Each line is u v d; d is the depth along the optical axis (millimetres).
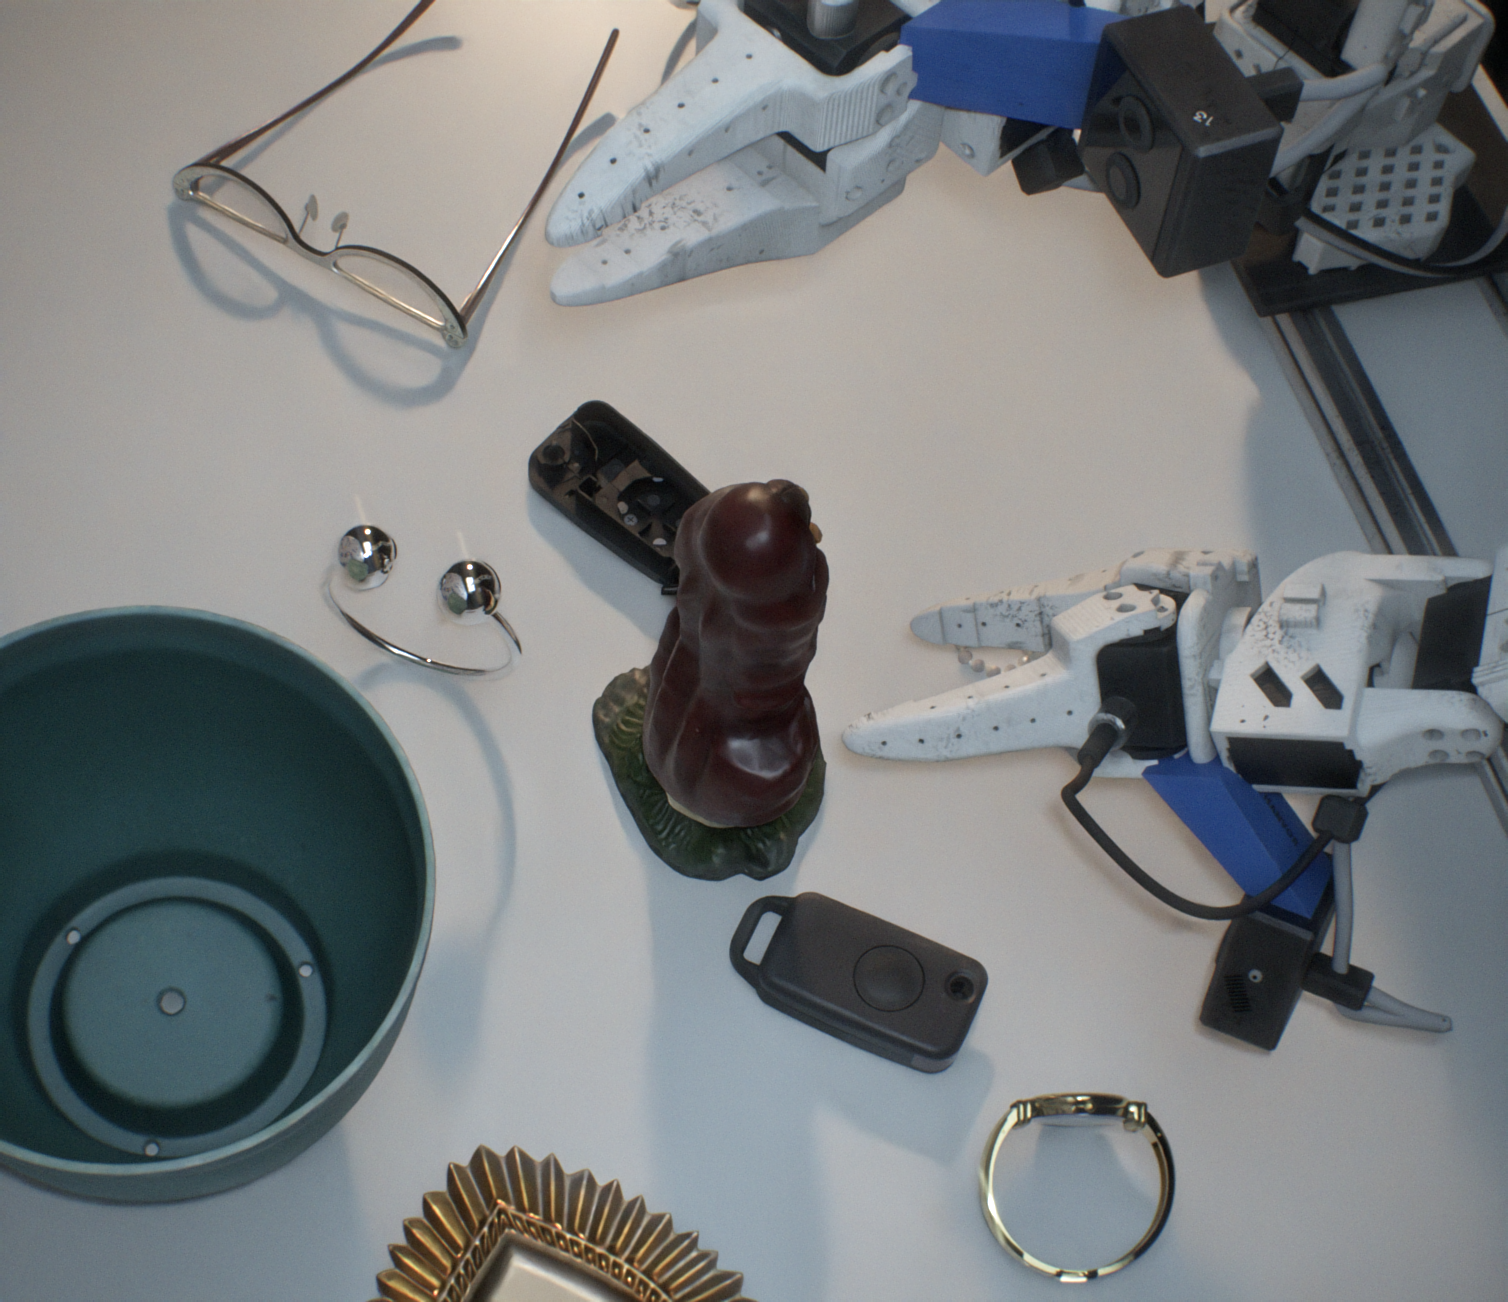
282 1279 662
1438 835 765
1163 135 494
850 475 815
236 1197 673
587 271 528
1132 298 864
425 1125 689
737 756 678
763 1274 676
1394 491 811
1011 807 757
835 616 787
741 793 681
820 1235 683
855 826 750
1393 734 602
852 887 739
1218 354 855
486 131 878
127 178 855
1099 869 749
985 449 825
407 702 758
